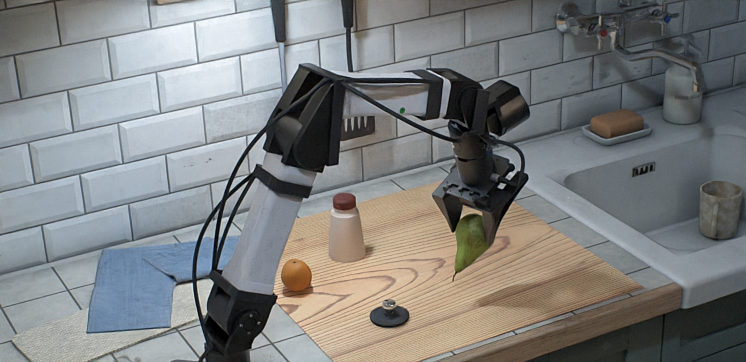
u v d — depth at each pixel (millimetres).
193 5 2163
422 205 2370
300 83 1772
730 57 2804
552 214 2323
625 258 2168
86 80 2123
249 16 2221
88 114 2145
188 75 2206
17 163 2118
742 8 2764
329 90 1723
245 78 2262
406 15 2369
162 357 1941
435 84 1820
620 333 2105
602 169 2521
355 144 2421
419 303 2055
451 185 1985
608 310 2018
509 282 2105
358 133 2359
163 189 2263
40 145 2127
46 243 2197
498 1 2460
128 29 2126
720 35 2762
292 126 1750
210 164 2290
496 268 2149
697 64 2356
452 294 2077
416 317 2017
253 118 2296
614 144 2579
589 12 2569
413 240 2248
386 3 2340
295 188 1766
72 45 2092
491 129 1945
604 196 2545
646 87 2715
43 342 1981
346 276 2141
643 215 2610
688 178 2637
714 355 2239
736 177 2654
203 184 2301
